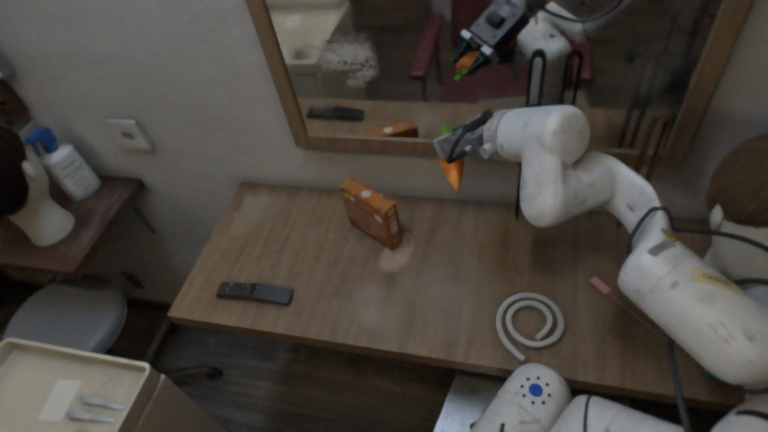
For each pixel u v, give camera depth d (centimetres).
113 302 147.3
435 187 117.1
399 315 100.7
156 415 98.7
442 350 94.8
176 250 169.3
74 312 146.1
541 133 61.9
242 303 107.5
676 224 106.1
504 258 106.2
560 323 93.9
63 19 103.7
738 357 48.5
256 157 123.3
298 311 104.4
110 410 95.2
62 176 131.8
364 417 170.9
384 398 174.2
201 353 194.8
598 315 95.2
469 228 112.5
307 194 126.1
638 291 55.9
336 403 175.2
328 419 172.0
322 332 100.5
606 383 87.0
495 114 71.8
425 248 110.6
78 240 129.0
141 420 94.7
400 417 169.3
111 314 144.7
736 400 82.5
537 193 63.7
